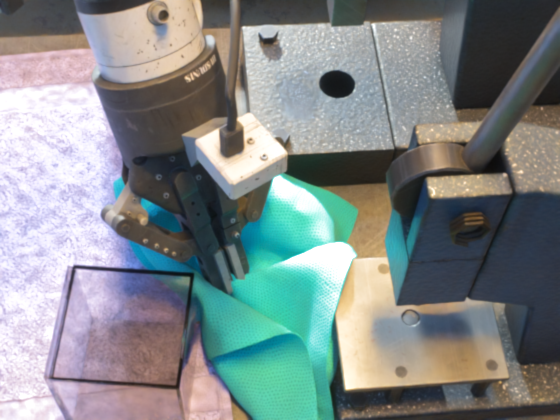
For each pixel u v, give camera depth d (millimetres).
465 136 423
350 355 546
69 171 682
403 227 466
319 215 622
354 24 616
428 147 417
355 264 581
